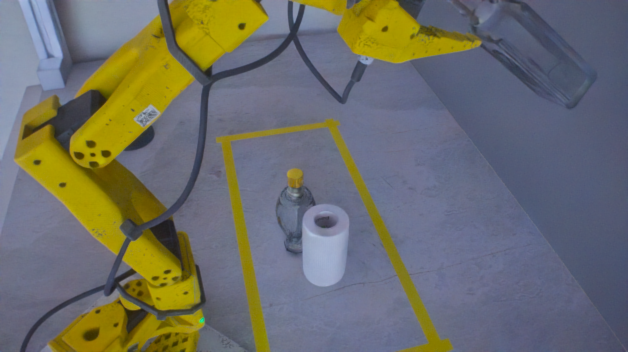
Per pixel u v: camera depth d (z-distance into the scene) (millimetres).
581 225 492
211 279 510
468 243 551
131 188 336
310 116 727
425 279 514
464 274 519
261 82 794
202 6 238
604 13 417
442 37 317
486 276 517
